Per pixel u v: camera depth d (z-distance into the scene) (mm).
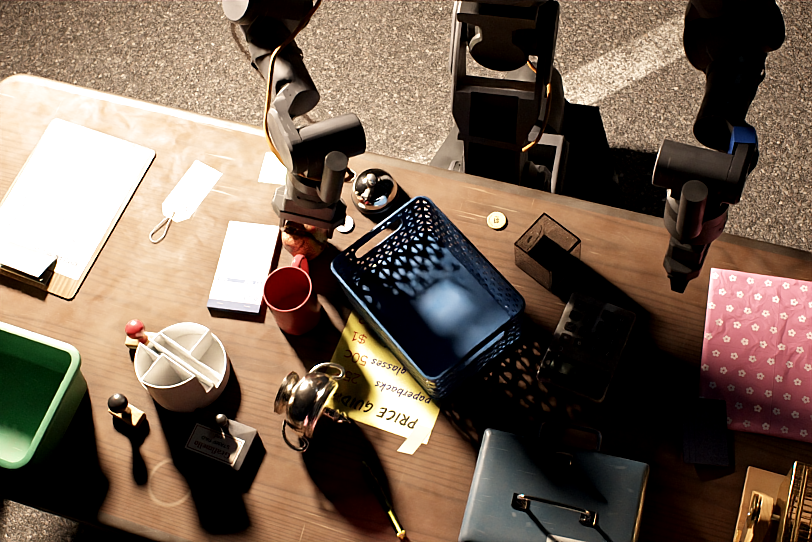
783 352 1855
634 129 2929
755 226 2773
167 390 1823
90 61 3214
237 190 2103
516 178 2102
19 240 2100
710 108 1638
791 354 1852
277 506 1833
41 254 2074
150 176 2136
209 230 2072
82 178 2146
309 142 1730
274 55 1777
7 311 2043
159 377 1868
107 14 3283
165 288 2029
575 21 3097
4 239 2105
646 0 3102
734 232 2772
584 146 2724
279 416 1900
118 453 1902
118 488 1875
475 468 1745
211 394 1897
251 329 1976
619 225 1988
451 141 2770
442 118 3006
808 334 1865
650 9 3088
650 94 2970
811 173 2820
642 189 2851
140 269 2051
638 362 1875
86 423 1932
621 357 1882
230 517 1834
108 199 2119
